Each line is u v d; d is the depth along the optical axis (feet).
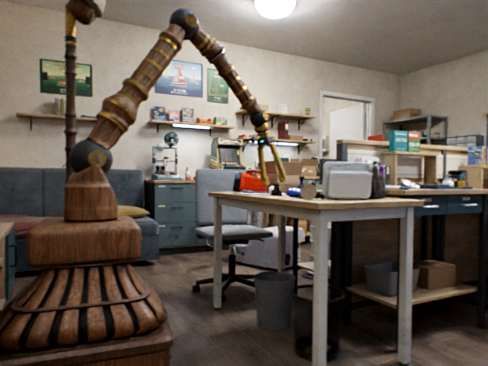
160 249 13.425
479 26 14.020
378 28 14.325
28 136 12.804
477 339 6.549
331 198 5.424
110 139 4.617
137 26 14.333
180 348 6.128
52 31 13.058
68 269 4.153
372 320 7.398
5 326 3.875
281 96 17.280
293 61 17.535
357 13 13.053
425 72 19.274
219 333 6.730
